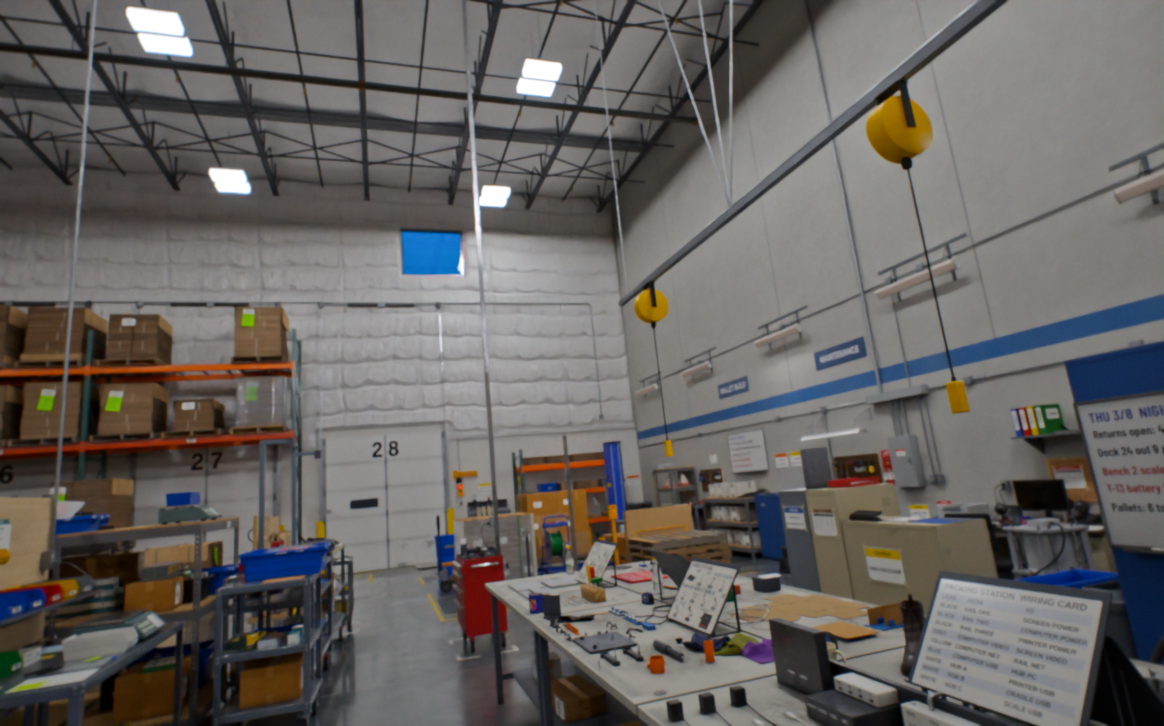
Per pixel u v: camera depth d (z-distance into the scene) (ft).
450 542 39.885
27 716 12.191
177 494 16.067
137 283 45.108
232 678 15.748
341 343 48.468
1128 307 18.672
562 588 13.919
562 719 11.941
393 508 47.021
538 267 54.977
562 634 9.699
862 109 8.156
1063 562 16.341
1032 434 20.616
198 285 46.297
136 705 14.246
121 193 46.011
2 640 11.274
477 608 20.238
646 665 7.728
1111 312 19.107
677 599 10.050
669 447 13.954
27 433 37.353
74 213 44.869
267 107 40.162
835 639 7.625
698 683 6.902
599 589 12.059
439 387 50.025
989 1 6.452
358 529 45.972
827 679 6.046
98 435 38.060
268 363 42.110
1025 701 4.547
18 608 10.012
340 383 47.829
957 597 5.509
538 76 34.045
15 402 38.457
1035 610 4.855
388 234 51.480
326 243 49.869
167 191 47.198
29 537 12.225
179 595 15.060
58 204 44.607
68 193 44.948
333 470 46.341
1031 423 20.637
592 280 56.246
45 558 12.627
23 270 42.979
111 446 38.358
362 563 45.552
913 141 7.466
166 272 45.855
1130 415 9.975
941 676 5.221
